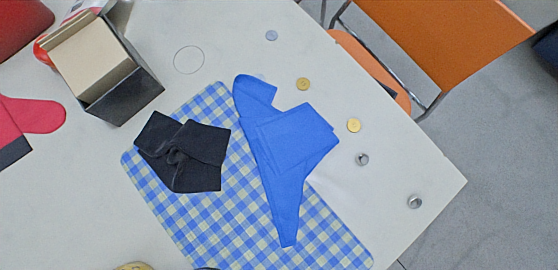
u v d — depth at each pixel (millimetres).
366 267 412
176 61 500
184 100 480
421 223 433
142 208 431
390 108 484
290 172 440
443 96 728
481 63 570
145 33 515
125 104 427
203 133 461
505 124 1259
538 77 1331
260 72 496
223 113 473
